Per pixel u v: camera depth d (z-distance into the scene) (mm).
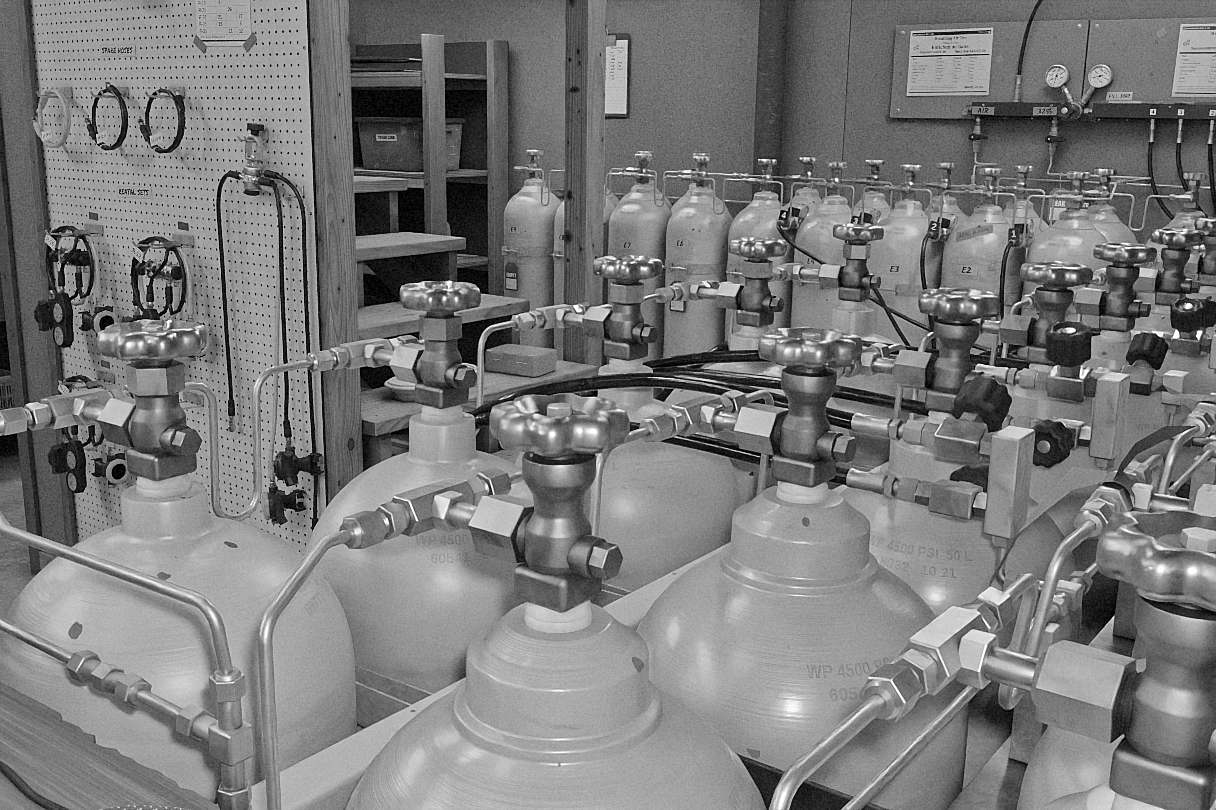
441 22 5287
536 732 562
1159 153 3652
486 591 911
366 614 911
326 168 2841
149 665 709
